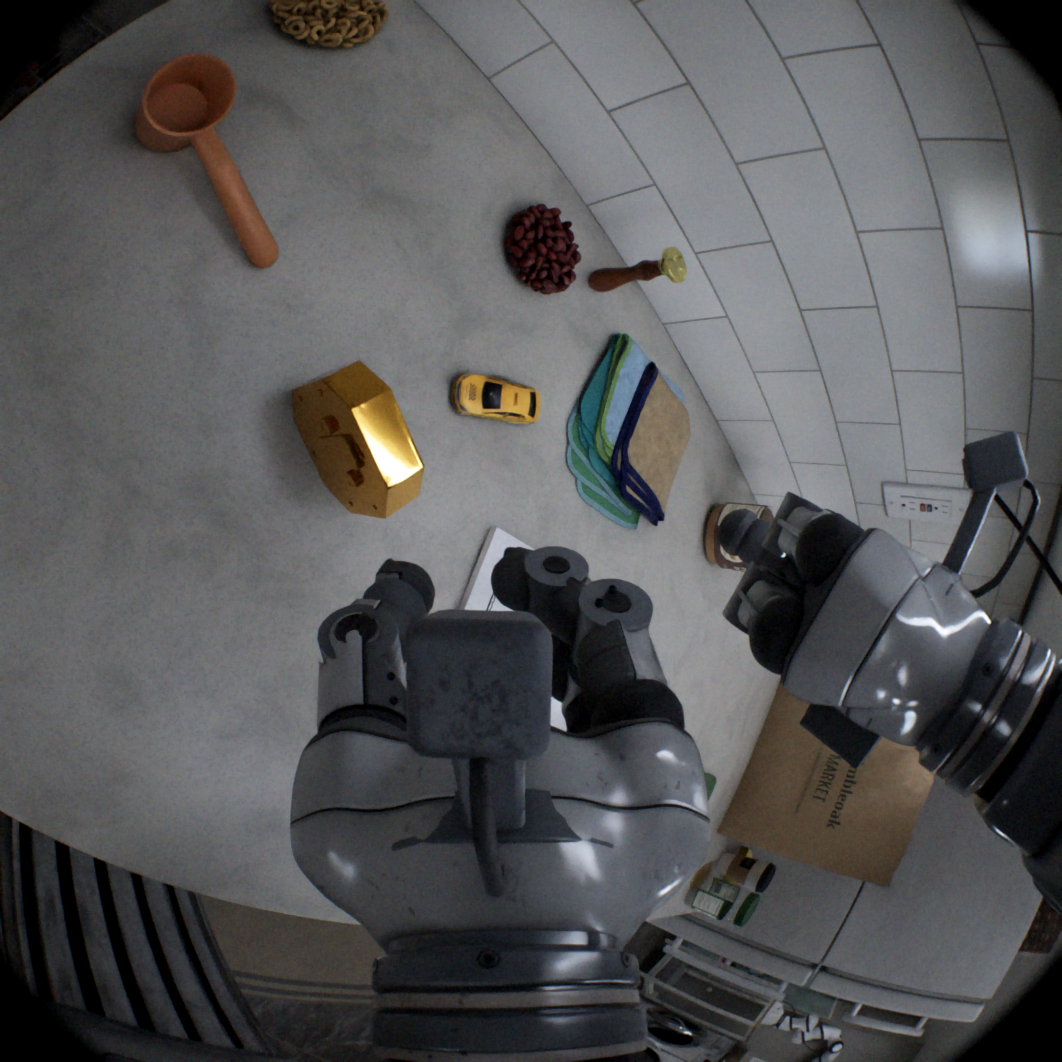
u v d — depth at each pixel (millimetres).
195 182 216
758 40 220
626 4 234
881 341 393
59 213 162
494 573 184
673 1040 2545
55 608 195
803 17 186
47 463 188
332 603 313
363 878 98
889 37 162
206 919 398
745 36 222
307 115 251
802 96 244
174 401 235
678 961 2848
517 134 369
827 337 427
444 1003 69
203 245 229
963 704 118
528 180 383
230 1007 267
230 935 1032
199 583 255
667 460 502
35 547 186
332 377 238
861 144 252
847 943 731
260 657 282
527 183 383
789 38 207
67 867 289
